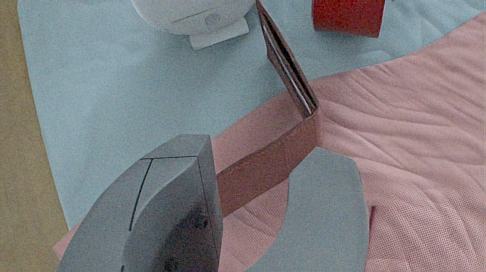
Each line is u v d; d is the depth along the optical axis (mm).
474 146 243
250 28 279
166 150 135
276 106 260
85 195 256
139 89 274
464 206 234
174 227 127
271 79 267
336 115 254
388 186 238
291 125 256
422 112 251
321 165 132
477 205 233
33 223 1181
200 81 271
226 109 264
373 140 248
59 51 291
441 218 232
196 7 239
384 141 248
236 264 236
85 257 91
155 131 264
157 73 276
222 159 252
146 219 109
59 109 276
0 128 1290
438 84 255
